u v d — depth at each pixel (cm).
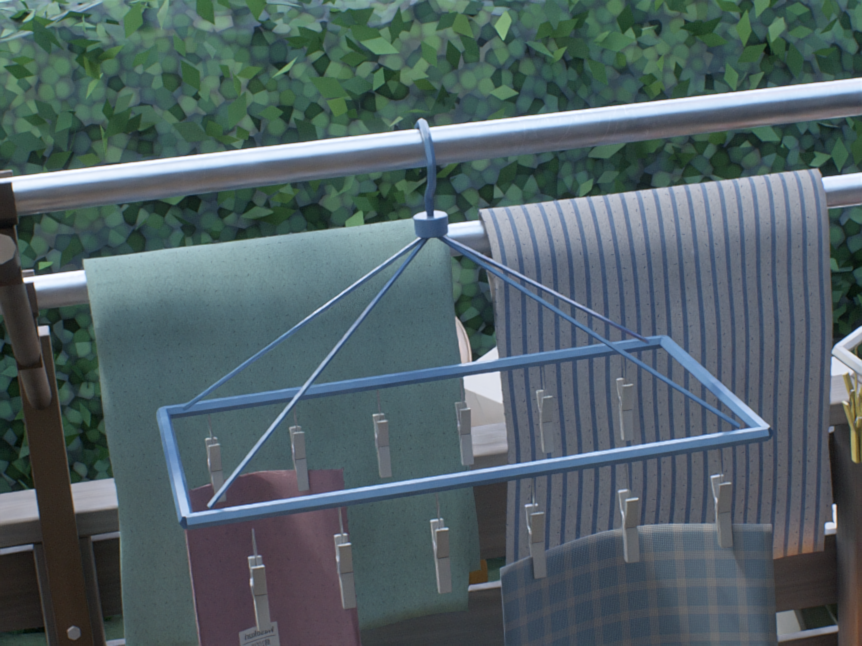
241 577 197.5
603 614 175.3
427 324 201.6
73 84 428.9
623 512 171.2
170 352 197.3
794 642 253.4
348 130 440.4
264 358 199.0
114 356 195.7
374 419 195.8
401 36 439.5
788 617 313.9
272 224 440.9
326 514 195.4
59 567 221.0
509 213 202.7
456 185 439.6
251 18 438.8
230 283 196.8
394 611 209.4
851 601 247.7
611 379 206.7
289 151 170.6
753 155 450.4
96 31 431.6
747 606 174.5
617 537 174.2
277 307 197.8
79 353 433.9
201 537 193.8
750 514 214.8
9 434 439.5
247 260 197.5
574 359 196.9
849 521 244.9
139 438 198.6
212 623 196.7
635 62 449.1
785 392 211.7
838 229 459.1
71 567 221.3
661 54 448.5
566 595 173.0
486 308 444.1
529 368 204.9
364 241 199.7
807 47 452.8
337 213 443.7
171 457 177.0
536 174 440.8
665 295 205.8
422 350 202.2
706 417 209.3
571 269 202.5
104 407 196.9
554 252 201.7
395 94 440.1
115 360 195.9
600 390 207.0
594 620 175.0
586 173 449.6
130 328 195.1
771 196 206.4
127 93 431.8
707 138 450.2
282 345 199.2
